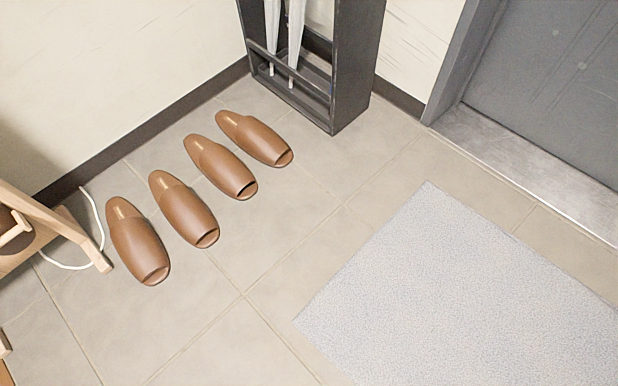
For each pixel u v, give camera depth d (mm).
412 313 701
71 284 780
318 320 703
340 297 721
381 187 844
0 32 594
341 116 874
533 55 734
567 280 708
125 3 700
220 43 921
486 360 653
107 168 920
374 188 844
